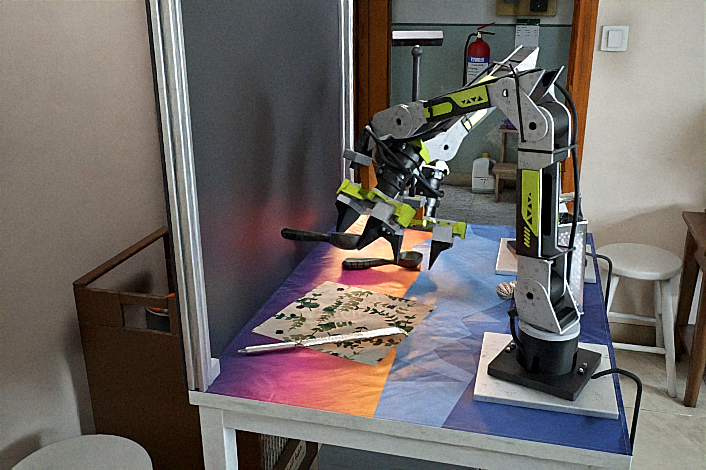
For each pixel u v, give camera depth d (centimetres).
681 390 245.2
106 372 162.8
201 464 164.5
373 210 116.3
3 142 139.7
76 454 143.3
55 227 157.3
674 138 247.2
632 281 268.3
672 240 259.1
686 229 256.5
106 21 168.9
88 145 166.3
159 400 161.3
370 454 139.1
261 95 128.5
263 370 114.6
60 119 155.8
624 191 257.9
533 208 102.4
